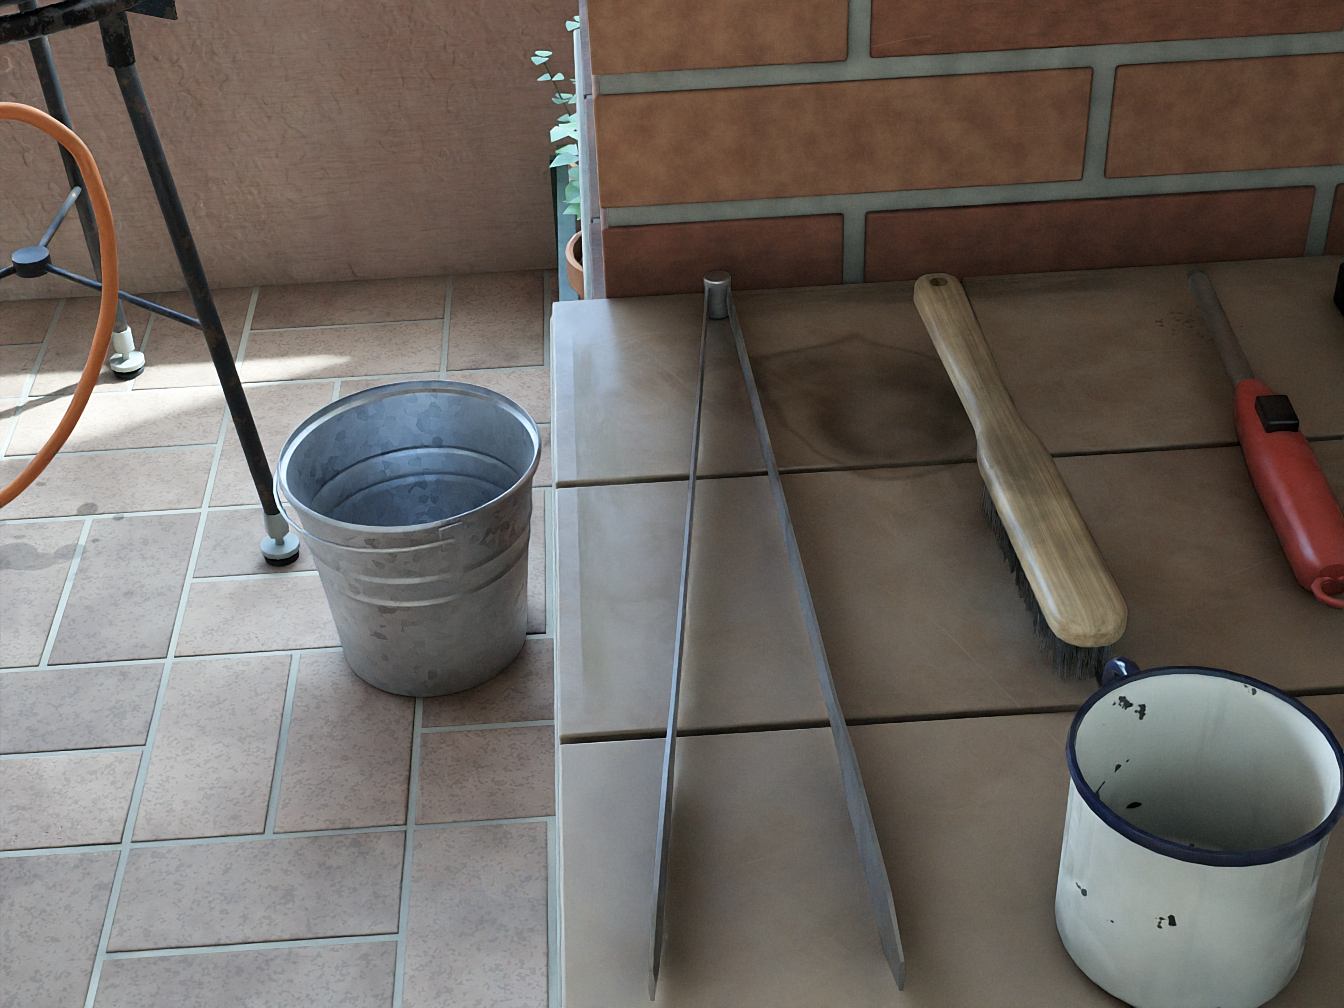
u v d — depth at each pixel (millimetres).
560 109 2719
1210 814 665
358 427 2144
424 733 2059
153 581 2291
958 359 874
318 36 2637
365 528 1927
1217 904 582
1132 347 948
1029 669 758
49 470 2488
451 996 1771
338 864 1909
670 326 980
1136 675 632
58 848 1945
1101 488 854
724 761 722
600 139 957
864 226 997
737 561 821
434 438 2174
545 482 2425
